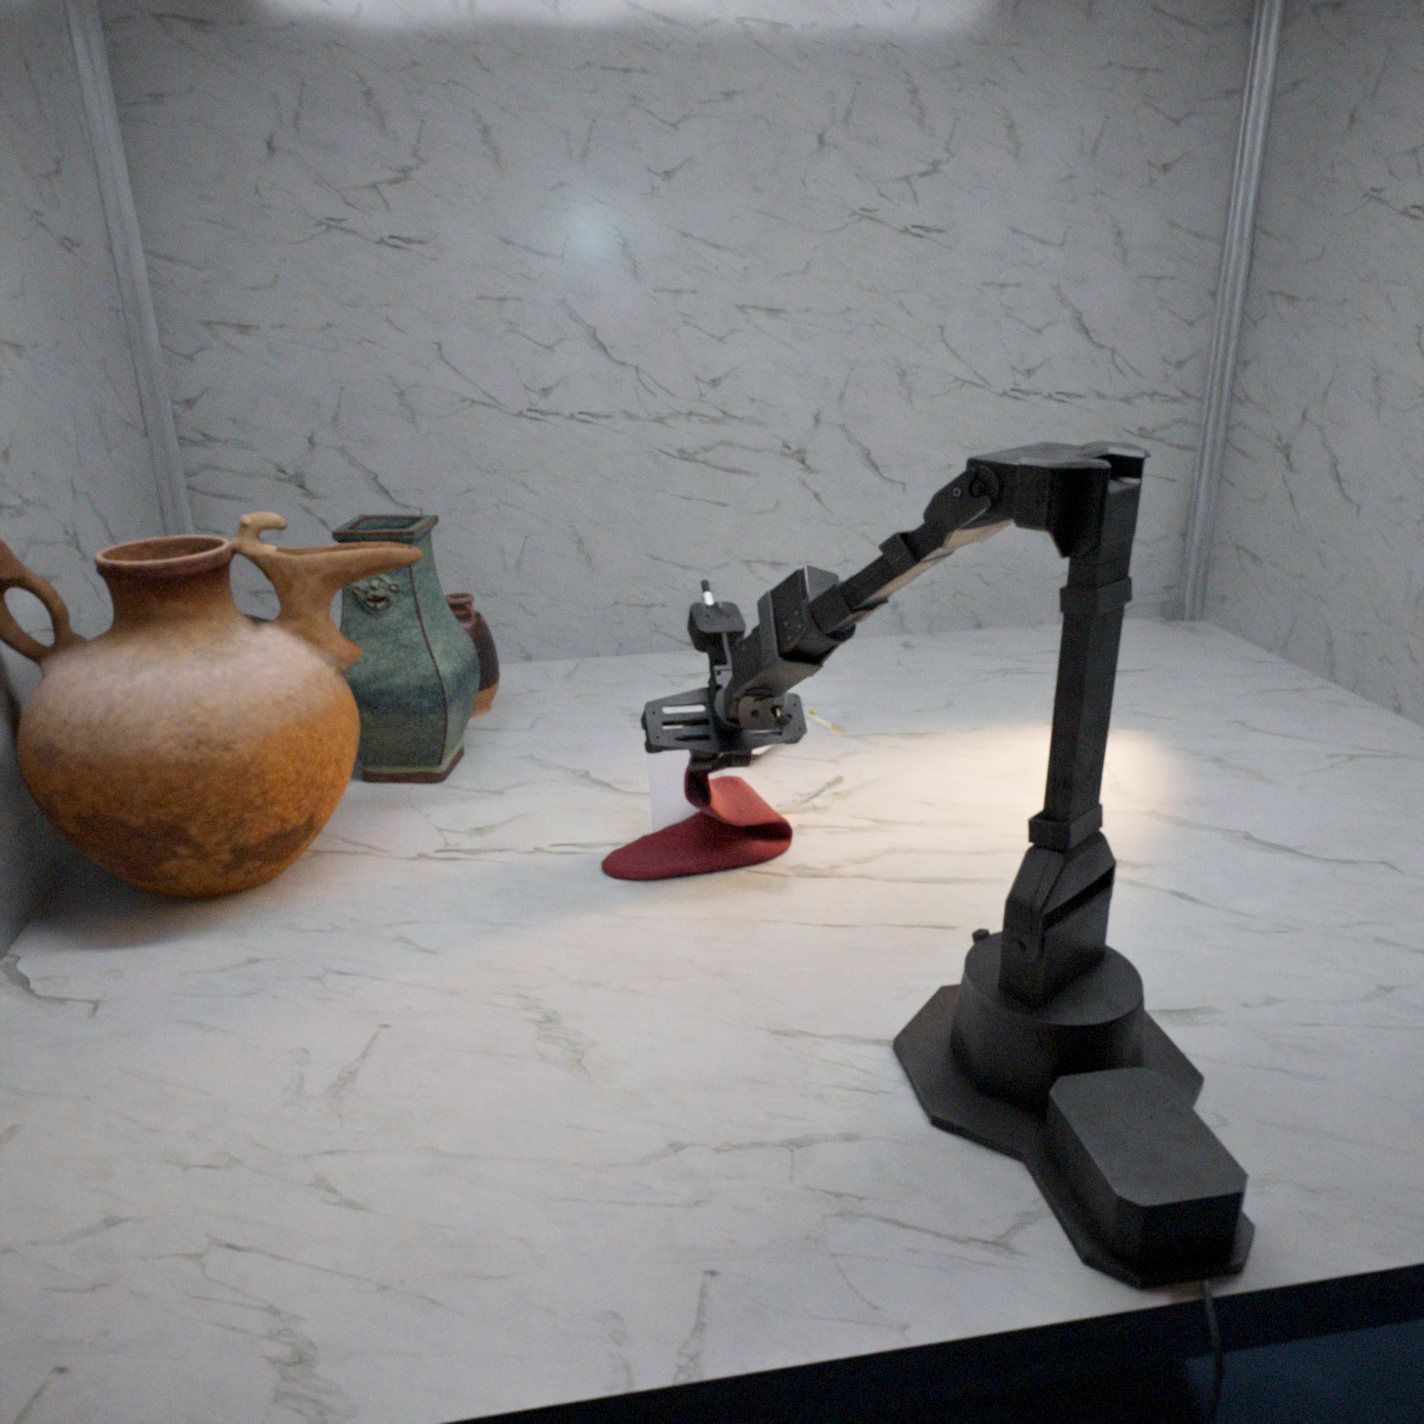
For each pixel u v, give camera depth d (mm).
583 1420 617
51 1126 821
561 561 1737
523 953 1016
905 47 1566
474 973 989
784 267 1640
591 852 1191
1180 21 1610
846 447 1746
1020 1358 669
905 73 1577
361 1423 602
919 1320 652
